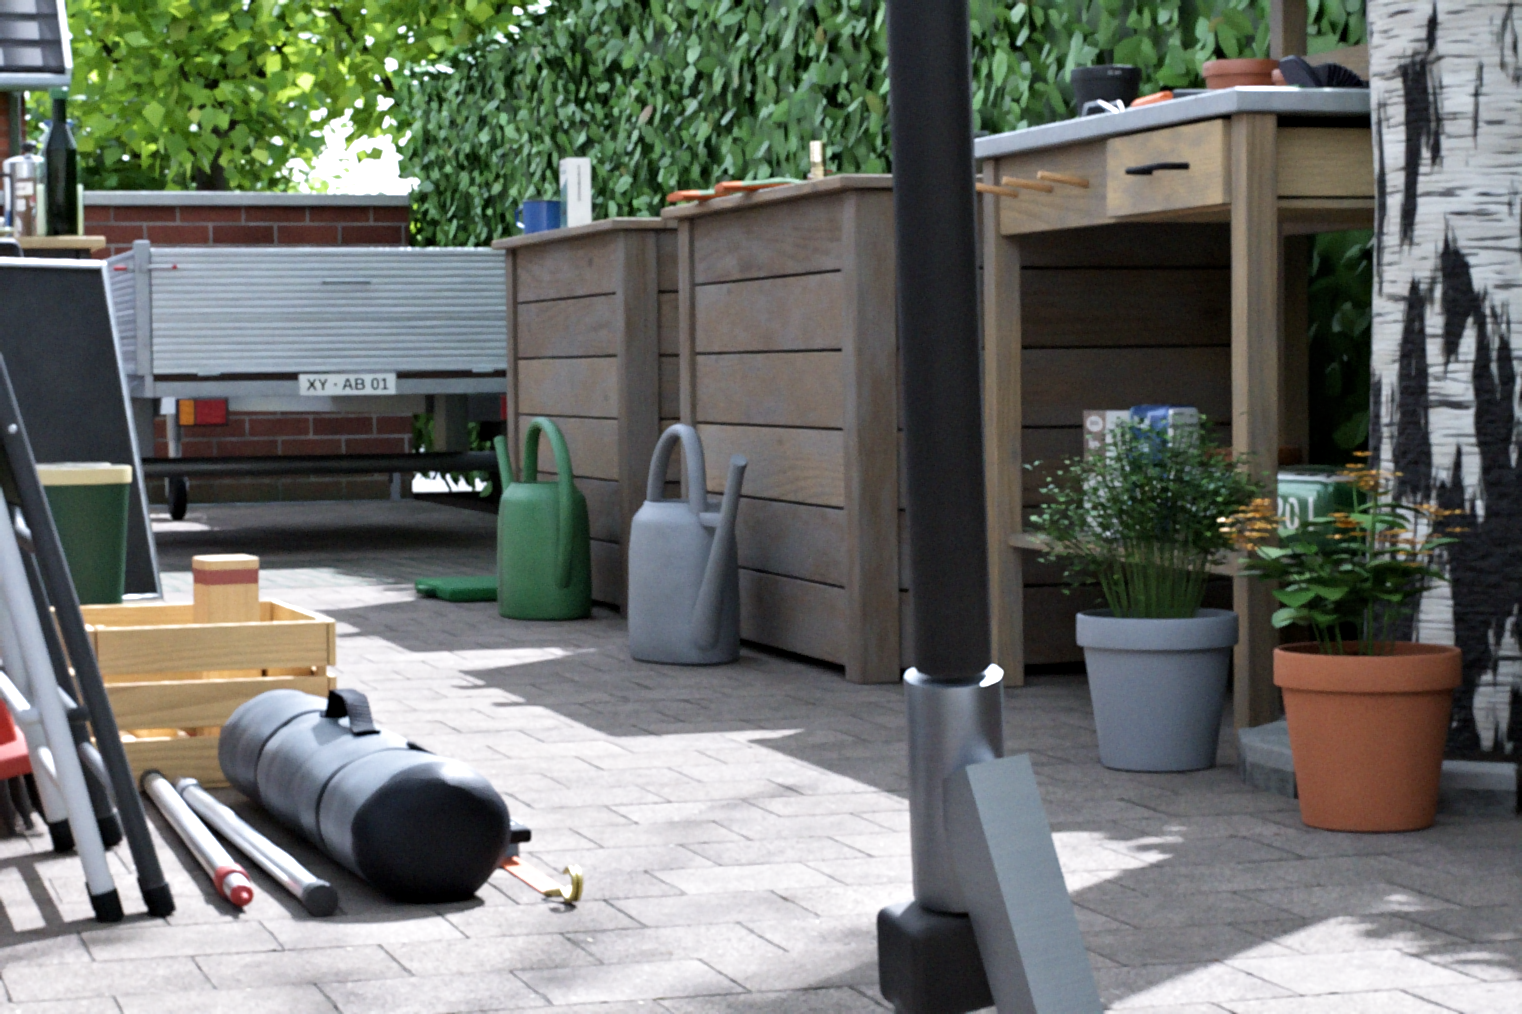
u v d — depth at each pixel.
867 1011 2.552
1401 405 3.844
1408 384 3.837
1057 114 6.615
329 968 2.763
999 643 5.092
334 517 11.385
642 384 6.546
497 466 10.027
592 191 10.121
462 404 9.921
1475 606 3.761
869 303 5.150
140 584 5.230
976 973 1.402
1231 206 4.261
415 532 10.262
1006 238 5.070
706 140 9.060
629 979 2.697
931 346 1.342
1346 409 5.432
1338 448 5.427
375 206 12.831
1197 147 4.306
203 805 3.637
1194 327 5.324
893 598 5.180
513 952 2.827
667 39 9.349
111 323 5.299
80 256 5.820
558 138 10.543
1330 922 2.930
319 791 3.268
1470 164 3.798
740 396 5.805
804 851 3.397
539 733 4.530
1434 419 3.807
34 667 2.977
